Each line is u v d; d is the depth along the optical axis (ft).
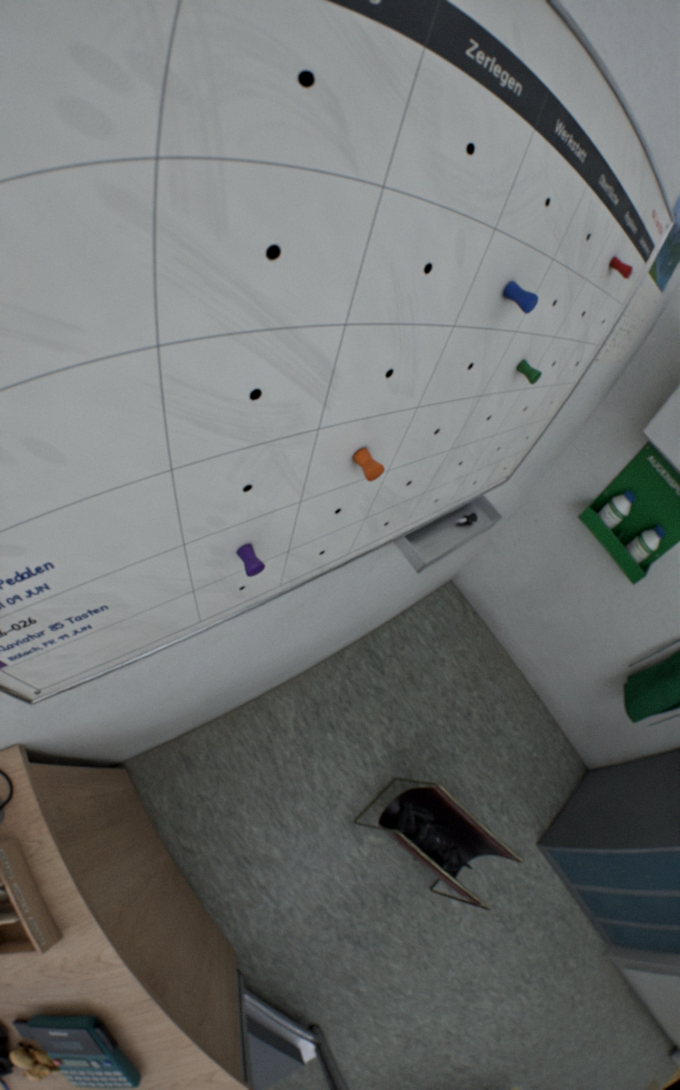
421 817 3.132
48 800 1.432
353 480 1.130
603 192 0.569
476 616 5.447
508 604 4.879
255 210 0.377
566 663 4.195
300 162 0.340
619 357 2.093
